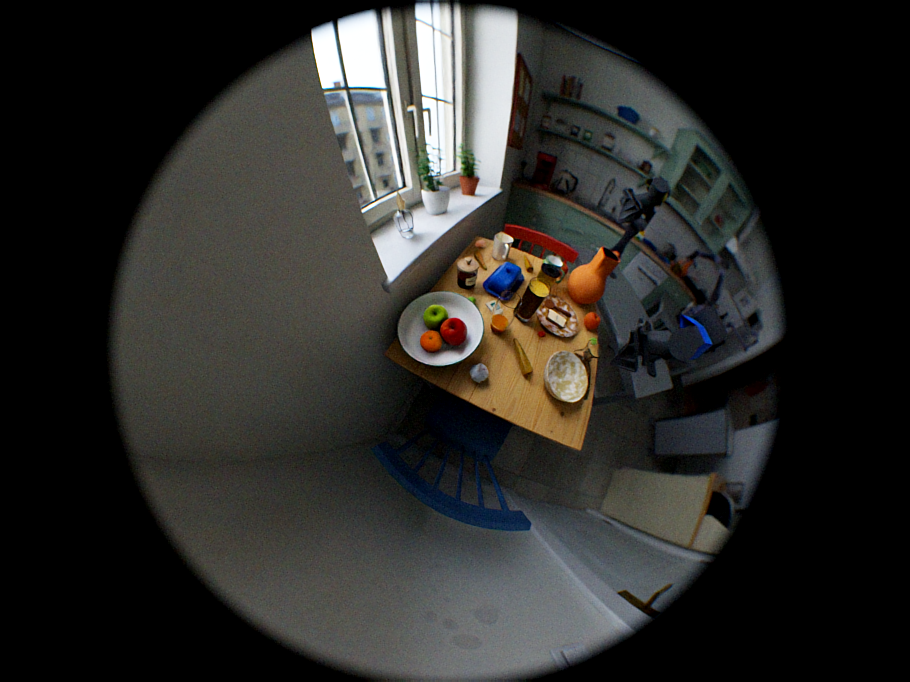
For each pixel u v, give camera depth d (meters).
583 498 0.700
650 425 0.827
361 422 0.557
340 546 0.123
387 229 0.505
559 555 0.194
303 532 0.105
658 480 0.319
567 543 0.273
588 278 0.423
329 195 0.149
